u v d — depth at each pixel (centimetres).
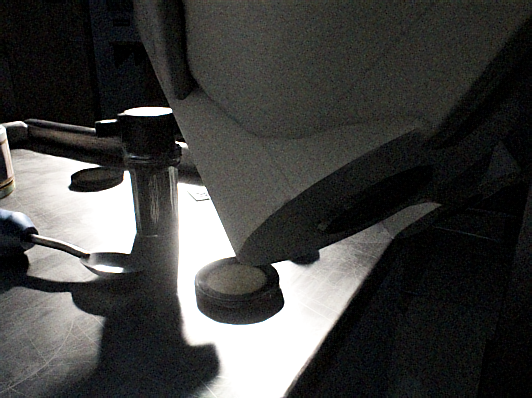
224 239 34.7
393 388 147.2
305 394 21.7
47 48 333.2
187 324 24.8
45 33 329.7
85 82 367.3
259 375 21.2
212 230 36.2
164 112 32.6
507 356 79.7
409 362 158.6
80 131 57.6
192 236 35.1
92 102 376.8
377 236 35.3
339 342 25.5
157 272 30.0
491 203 180.4
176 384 20.6
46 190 44.7
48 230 36.0
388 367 44.7
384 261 32.5
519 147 7.1
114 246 33.5
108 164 53.2
